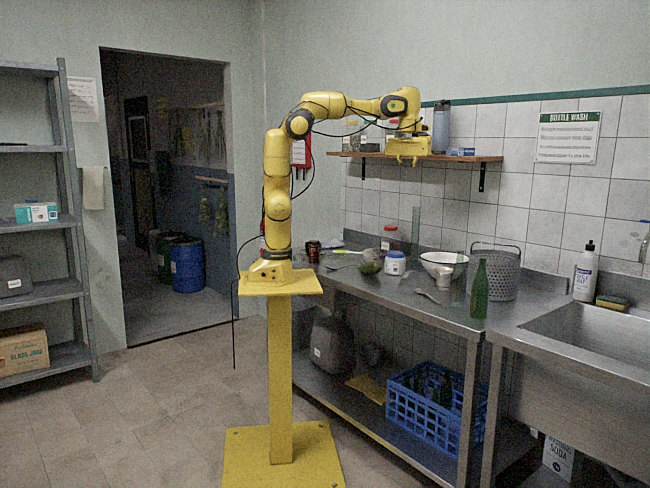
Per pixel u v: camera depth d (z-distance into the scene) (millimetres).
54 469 2149
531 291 1993
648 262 1707
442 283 1987
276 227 1900
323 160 3086
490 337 1534
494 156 2039
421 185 2470
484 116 2135
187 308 4191
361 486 2053
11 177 2776
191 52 3308
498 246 2167
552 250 1974
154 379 2952
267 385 2887
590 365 1298
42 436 2385
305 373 2629
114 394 2777
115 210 7668
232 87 3548
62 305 3073
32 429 2442
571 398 1443
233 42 3490
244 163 3725
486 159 2002
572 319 1814
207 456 2240
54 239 2975
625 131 1709
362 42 2673
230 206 3812
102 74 6696
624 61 1688
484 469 1650
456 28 2194
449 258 2271
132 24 3039
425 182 2447
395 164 2592
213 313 4075
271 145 1848
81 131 2963
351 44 2743
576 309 1804
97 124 3013
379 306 2845
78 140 2961
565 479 1820
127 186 6491
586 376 1310
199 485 2053
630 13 1656
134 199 6342
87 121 2971
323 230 3186
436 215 2420
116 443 2332
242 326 3796
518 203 2063
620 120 1717
